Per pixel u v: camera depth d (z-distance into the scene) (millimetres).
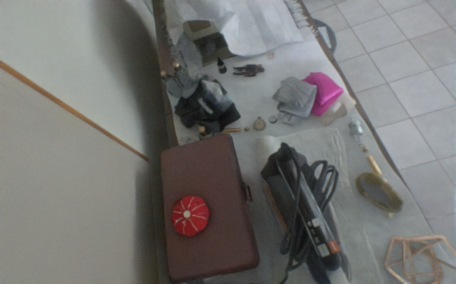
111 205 495
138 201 598
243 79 768
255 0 895
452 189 1176
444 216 1140
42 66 474
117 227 493
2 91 341
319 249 392
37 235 329
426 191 1196
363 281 494
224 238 485
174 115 769
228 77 785
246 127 683
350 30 1682
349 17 1729
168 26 681
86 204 431
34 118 379
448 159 1232
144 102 905
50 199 364
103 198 478
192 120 719
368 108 1429
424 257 492
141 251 548
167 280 688
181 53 878
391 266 489
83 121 489
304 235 464
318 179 495
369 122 629
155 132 922
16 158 332
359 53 1592
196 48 871
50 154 388
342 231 538
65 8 603
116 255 466
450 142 1262
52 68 499
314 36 772
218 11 637
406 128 1337
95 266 409
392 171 568
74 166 430
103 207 471
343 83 687
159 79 1159
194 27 724
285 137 653
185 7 633
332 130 635
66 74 535
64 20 585
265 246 562
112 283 434
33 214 332
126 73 830
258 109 713
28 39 460
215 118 710
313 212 418
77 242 388
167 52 895
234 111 691
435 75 1423
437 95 1374
